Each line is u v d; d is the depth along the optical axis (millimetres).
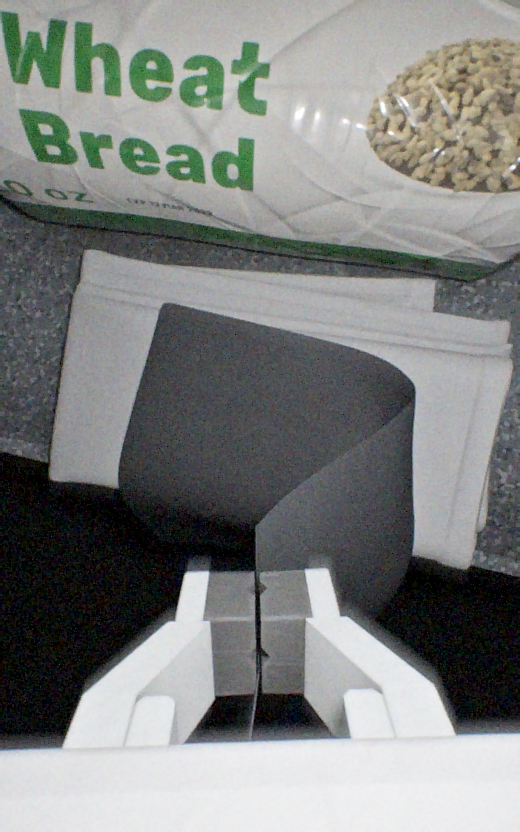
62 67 187
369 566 185
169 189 220
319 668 87
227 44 179
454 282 294
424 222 213
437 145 185
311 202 211
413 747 56
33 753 56
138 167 210
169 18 180
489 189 193
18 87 192
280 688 94
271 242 260
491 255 231
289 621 89
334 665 82
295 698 694
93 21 183
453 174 191
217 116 188
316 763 54
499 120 179
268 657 92
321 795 50
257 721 186
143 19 181
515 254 231
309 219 224
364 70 177
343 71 178
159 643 82
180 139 196
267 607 92
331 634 84
